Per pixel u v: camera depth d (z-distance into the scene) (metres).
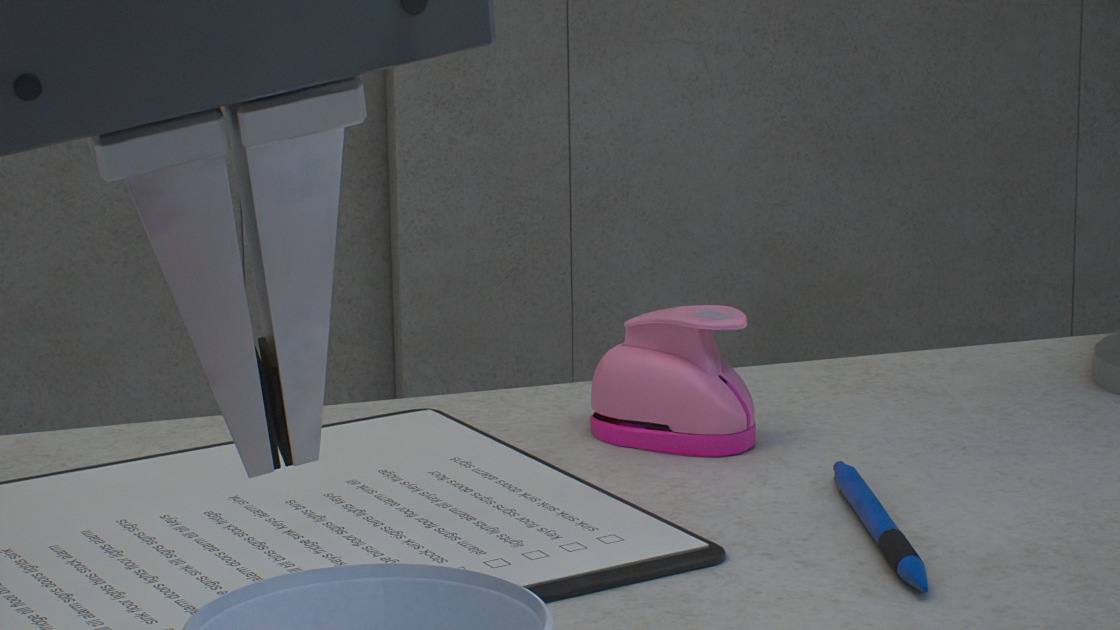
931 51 2.598
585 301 2.555
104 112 0.590
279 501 0.991
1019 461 1.040
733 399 1.053
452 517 0.969
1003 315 2.686
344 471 1.026
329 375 2.550
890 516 0.977
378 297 2.546
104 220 2.455
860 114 2.592
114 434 1.097
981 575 0.913
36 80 0.578
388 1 0.598
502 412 1.120
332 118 0.618
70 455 1.068
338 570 0.599
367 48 0.603
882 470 1.032
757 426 1.093
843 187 2.604
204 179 0.621
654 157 2.542
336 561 0.924
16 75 0.578
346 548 0.937
